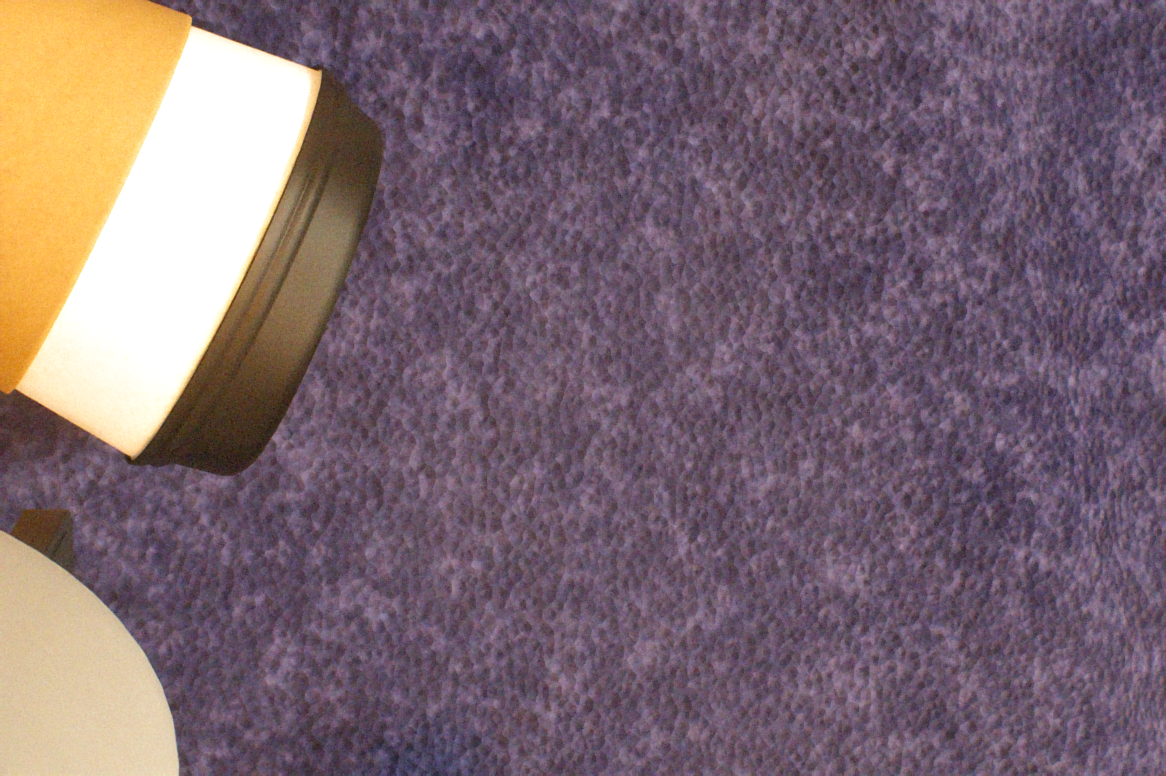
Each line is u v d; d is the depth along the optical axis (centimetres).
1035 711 47.2
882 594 46.3
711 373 45.0
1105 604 47.5
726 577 45.5
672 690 45.4
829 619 46.1
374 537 43.3
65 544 23.5
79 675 19.4
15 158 35.0
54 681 19.0
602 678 44.9
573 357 44.1
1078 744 47.5
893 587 46.3
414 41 42.7
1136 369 47.6
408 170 42.9
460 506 43.8
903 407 45.9
